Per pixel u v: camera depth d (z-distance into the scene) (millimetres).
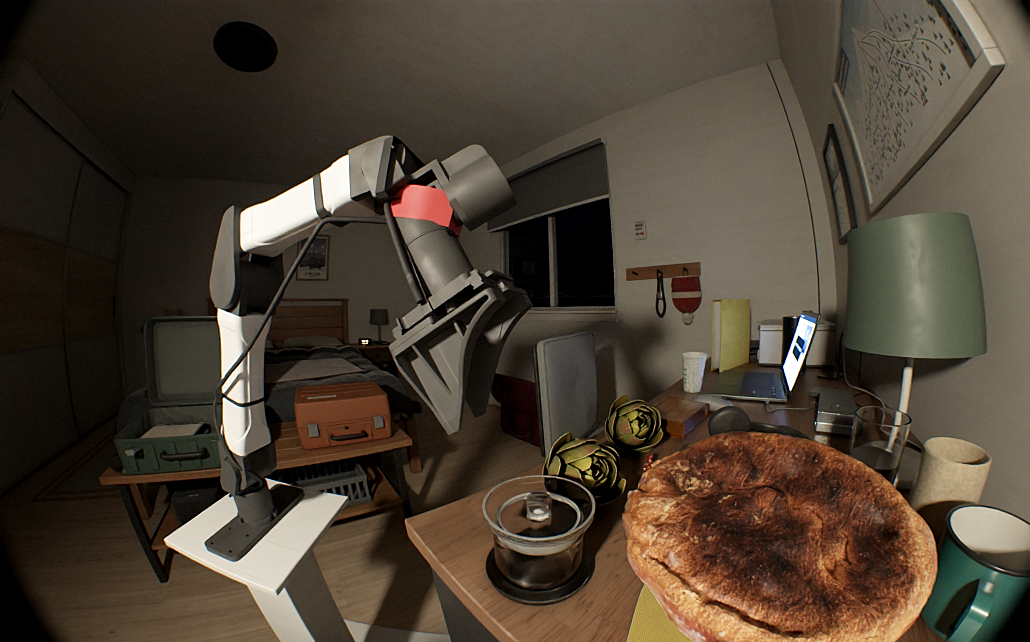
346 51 1133
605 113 1947
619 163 1942
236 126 1427
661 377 1744
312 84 1311
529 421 2013
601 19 1066
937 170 172
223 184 2113
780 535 113
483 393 277
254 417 286
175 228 1768
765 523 128
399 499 1069
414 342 216
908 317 170
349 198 254
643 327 1851
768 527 123
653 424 463
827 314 1017
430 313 225
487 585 201
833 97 523
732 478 178
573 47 1291
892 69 189
